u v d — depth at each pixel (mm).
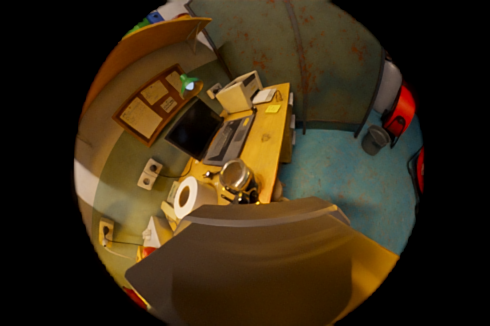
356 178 621
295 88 720
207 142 498
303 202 51
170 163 499
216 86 667
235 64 675
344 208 577
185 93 381
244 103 547
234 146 411
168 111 424
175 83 405
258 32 373
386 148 481
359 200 524
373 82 248
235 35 418
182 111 515
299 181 912
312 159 956
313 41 304
